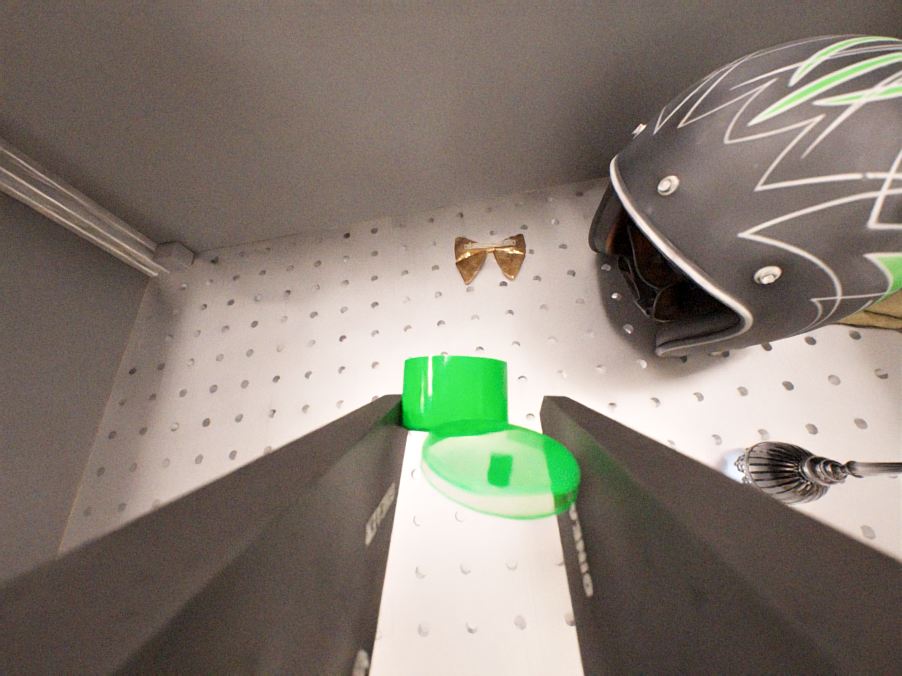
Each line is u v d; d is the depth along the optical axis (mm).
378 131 425
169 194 478
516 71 378
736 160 214
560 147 473
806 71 204
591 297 450
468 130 436
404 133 431
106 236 489
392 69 364
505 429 70
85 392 463
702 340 307
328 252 548
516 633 319
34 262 428
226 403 462
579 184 532
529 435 68
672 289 379
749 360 389
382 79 372
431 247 523
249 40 329
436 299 483
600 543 51
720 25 358
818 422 354
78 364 459
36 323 422
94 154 416
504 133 445
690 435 366
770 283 232
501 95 400
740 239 223
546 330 440
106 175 442
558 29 346
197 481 423
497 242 495
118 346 514
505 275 483
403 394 86
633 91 412
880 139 188
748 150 210
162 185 464
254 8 308
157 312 547
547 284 467
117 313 520
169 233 545
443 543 357
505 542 350
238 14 311
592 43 361
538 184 530
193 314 535
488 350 440
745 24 359
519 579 335
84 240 489
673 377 393
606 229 396
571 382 408
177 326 530
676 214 241
